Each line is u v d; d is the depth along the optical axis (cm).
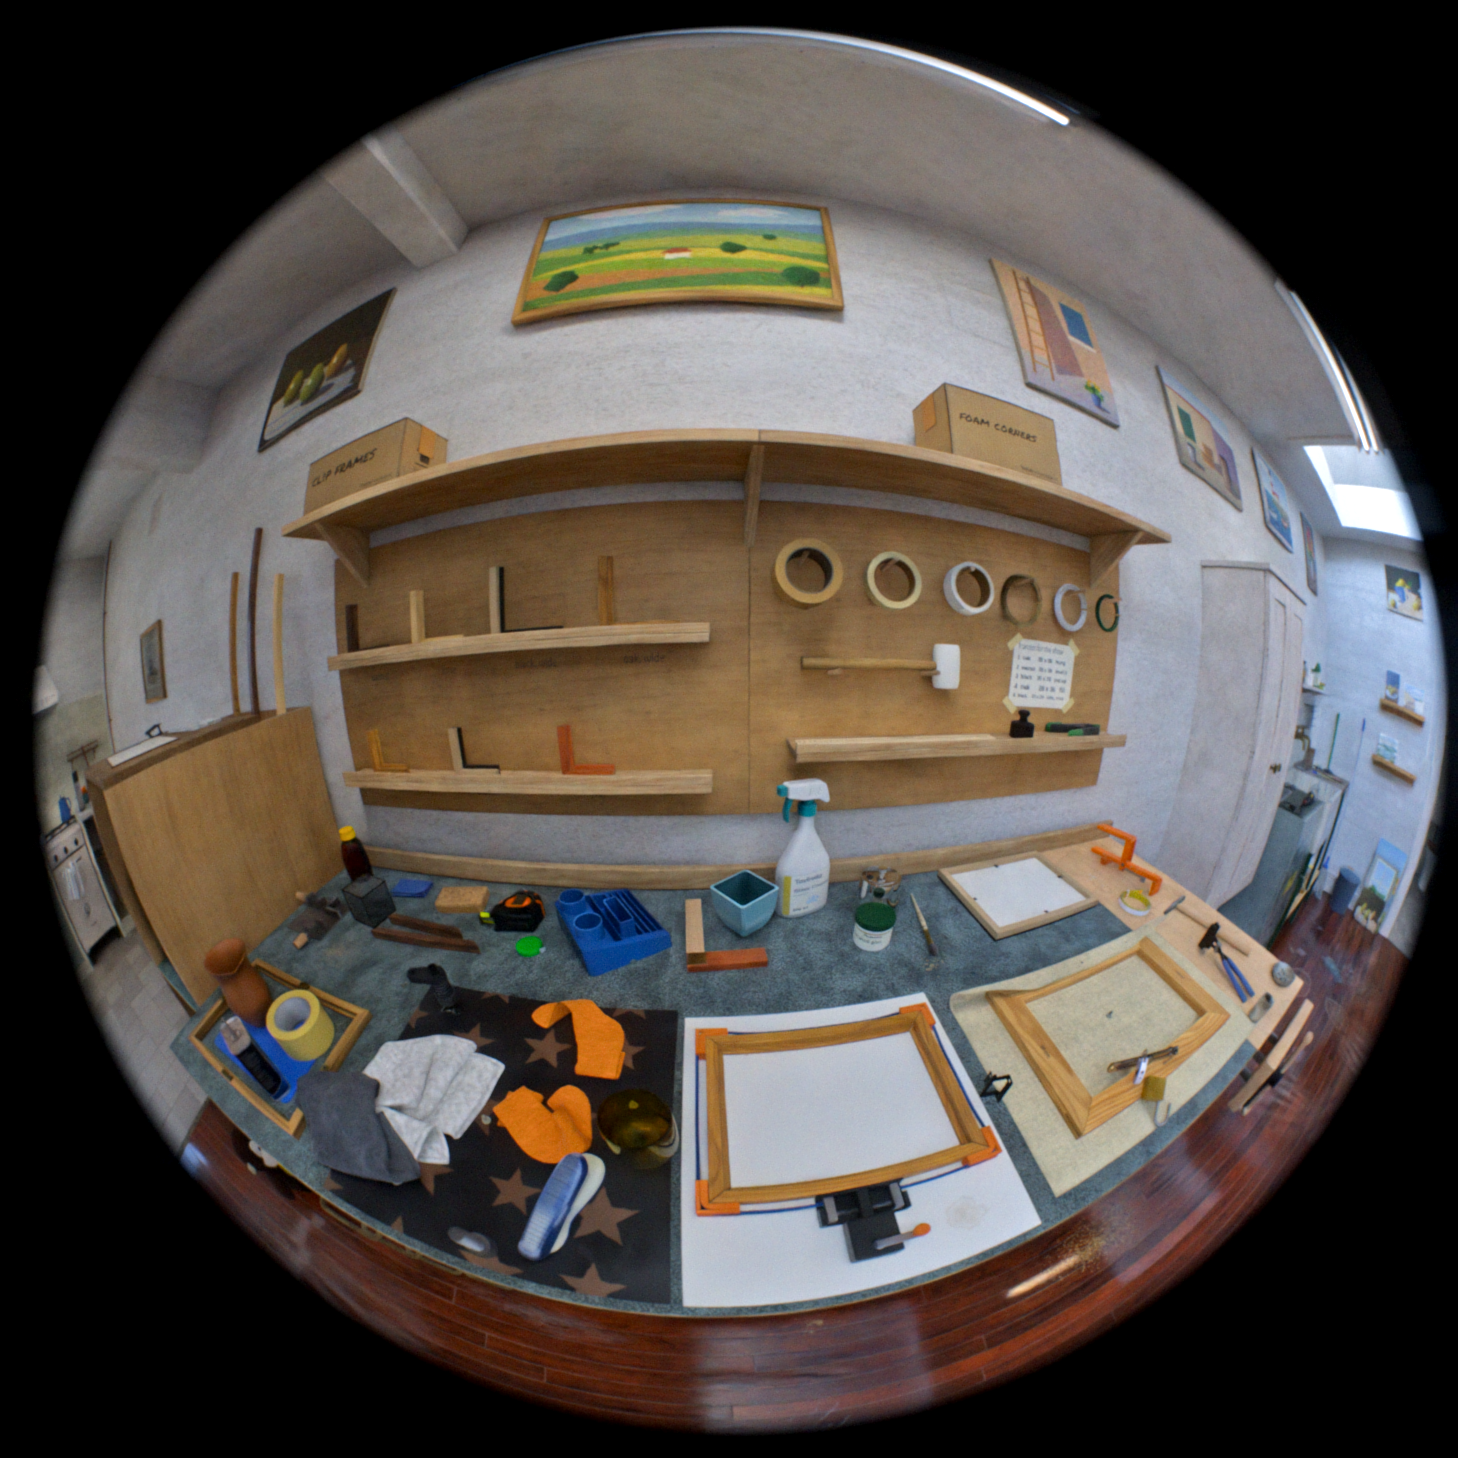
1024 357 62.8
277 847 57.6
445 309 52.5
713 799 85.0
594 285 54.3
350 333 46.4
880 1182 26.0
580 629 68.3
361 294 42.7
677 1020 53.2
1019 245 48.2
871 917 67.7
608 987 58.8
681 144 29.4
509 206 39.3
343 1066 30.2
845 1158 30.9
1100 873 78.8
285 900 56.7
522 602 73.0
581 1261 16.7
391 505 55.3
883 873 75.9
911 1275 14.4
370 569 67.4
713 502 71.1
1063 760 89.2
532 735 79.4
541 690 77.4
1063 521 70.0
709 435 52.1
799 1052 47.1
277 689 67.3
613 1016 52.9
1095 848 85.8
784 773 84.6
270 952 42.8
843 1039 48.1
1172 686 89.2
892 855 89.3
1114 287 44.7
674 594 74.9
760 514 72.2
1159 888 65.3
